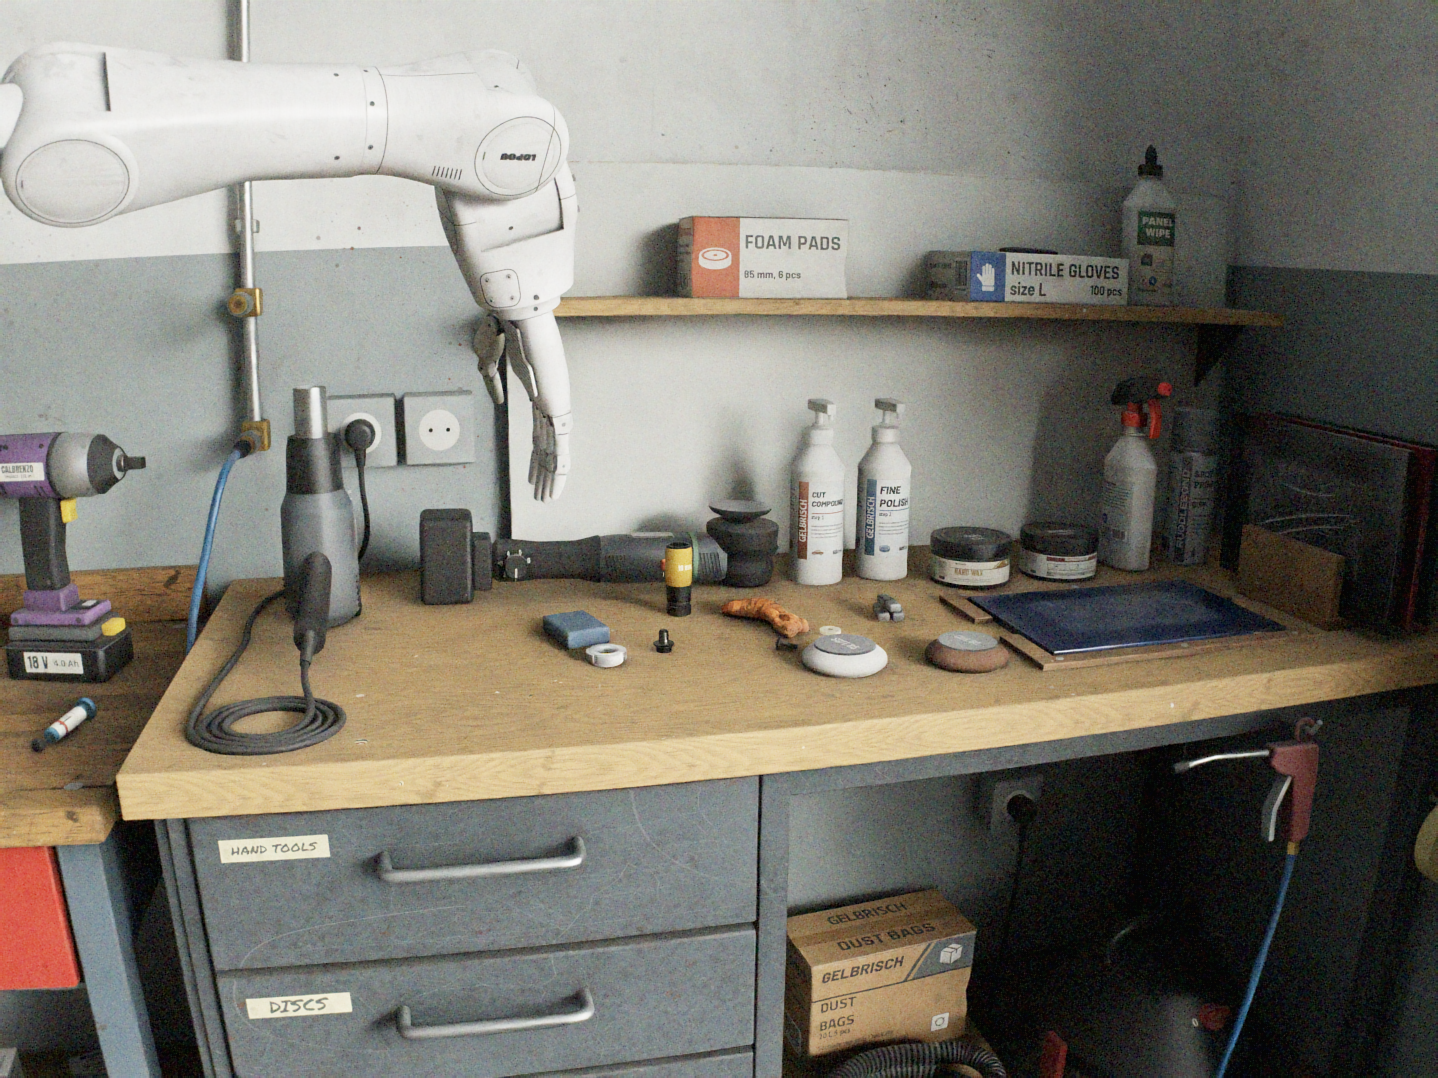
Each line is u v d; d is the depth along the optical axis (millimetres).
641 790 953
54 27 1189
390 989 940
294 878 896
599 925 973
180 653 1249
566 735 934
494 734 933
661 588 1361
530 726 951
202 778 842
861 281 1472
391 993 941
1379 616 1142
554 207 854
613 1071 1015
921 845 1728
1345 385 1426
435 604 1276
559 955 971
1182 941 1500
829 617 1255
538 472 1000
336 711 957
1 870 881
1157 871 1788
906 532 1399
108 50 660
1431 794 1222
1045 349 1558
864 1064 1481
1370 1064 1315
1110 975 1446
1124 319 1429
